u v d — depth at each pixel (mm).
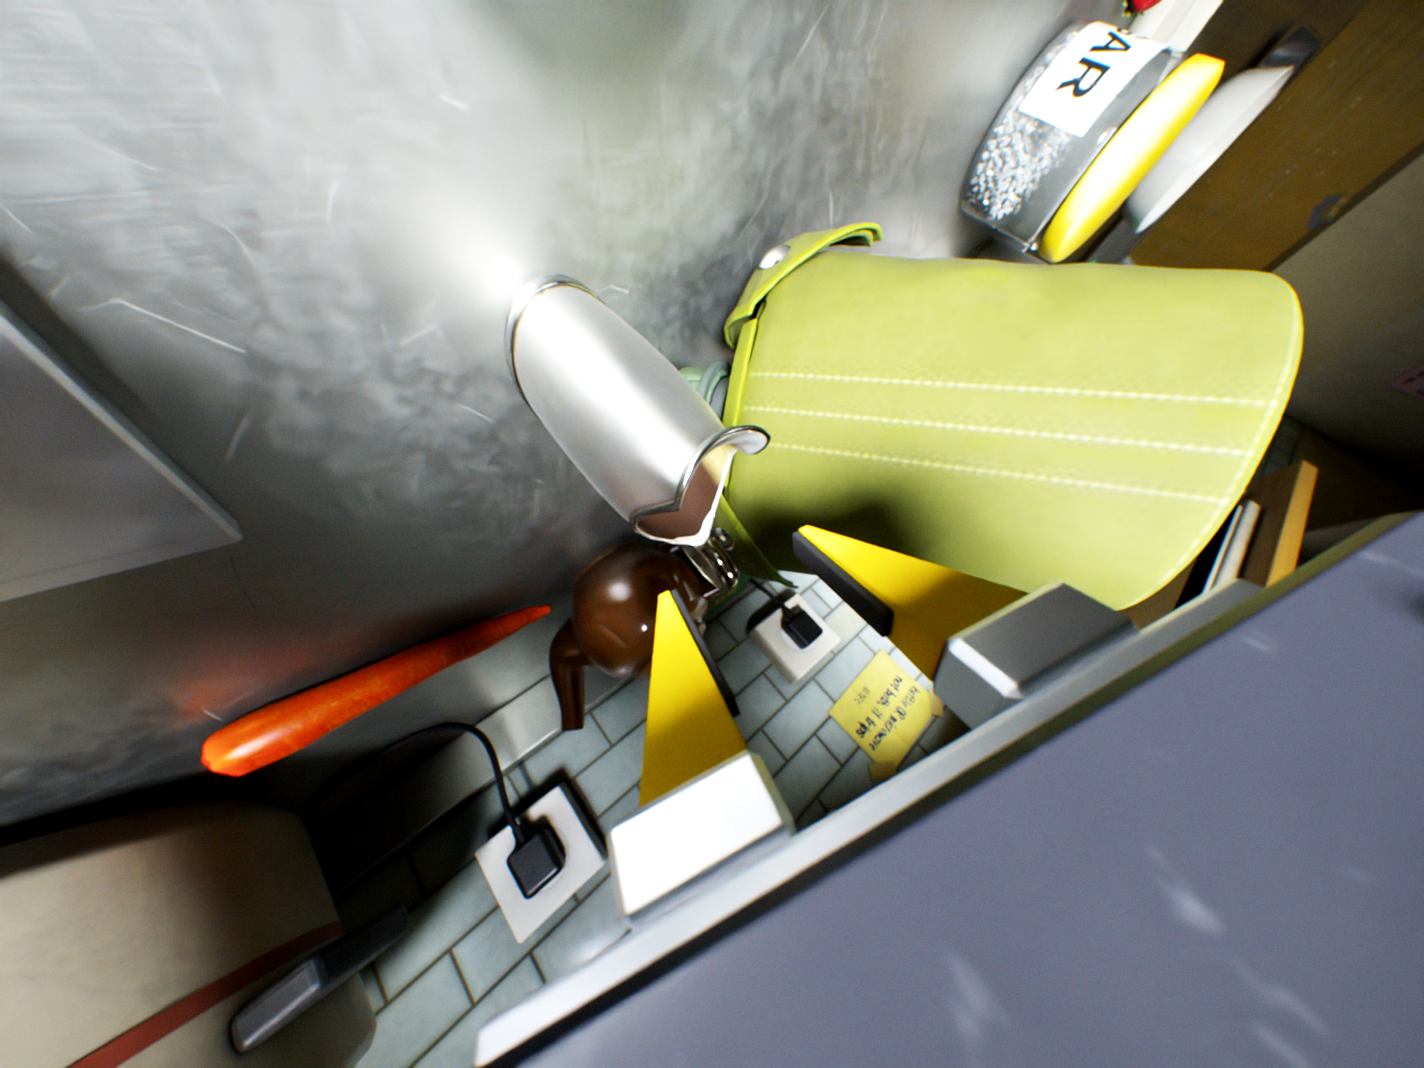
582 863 338
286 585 151
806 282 152
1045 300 124
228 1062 142
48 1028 122
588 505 240
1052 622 55
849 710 477
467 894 344
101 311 80
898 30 143
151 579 120
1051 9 183
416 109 86
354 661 208
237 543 128
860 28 134
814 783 432
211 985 150
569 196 116
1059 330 121
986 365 129
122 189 71
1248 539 418
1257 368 106
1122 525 123
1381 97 801
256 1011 148
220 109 72
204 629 143
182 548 110
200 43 66
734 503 178
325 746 251
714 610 472
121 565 104
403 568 182
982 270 131
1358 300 925
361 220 93
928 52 158
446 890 343
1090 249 586
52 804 156
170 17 63
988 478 133
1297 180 908
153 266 80
